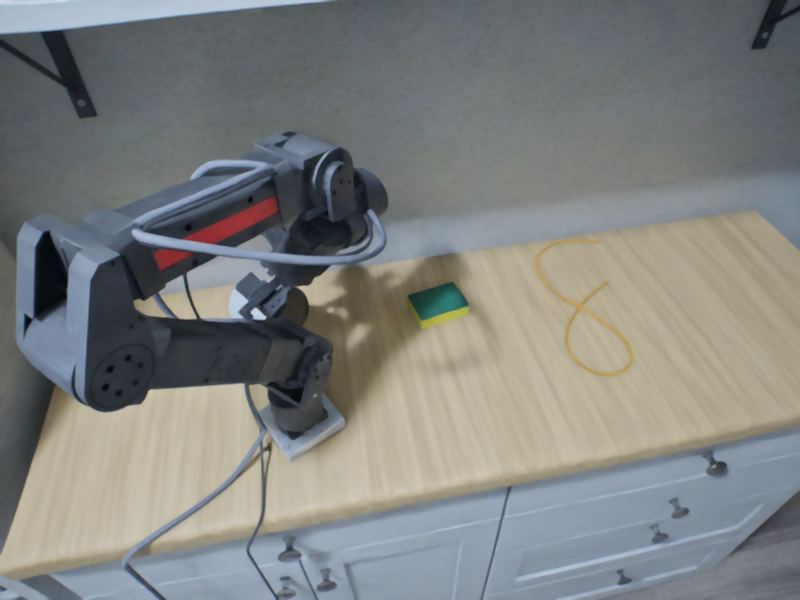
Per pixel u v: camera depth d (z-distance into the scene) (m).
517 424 0.692
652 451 0.677
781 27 0.755
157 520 0.615
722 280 0.872
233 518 0.615
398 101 0.728
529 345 0.785
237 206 0.424
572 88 0.764
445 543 0.827
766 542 1.445
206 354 0.459
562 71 0.743
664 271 0.891
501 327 0.811
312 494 0.633
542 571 1.046
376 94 0.715
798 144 0.913
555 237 0.959
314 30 0.646
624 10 0.698
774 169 0.944
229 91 0.677
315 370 0.605
